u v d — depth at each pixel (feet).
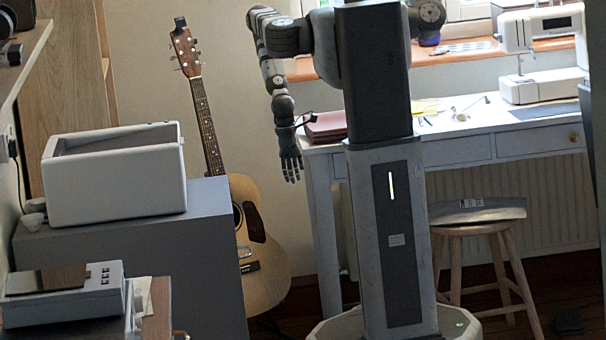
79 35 16.030
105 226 14.471
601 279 18.664
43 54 16.044
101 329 10.815
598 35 5.008
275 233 18.450
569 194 18.280
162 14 17.787
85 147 15.234
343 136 16.191
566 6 17.107
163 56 17.893
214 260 14.514
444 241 16.907
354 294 18.629
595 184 15.781
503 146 16.348
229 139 18.163
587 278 18.764
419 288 14.855
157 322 11.910
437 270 16.998
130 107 17.993
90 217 14.506
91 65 16.107
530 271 18.735
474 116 16.656
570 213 18.332
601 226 5.299
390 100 14.474
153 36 17.834
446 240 18.287
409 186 14.624
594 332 16.954
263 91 18.070
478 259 18.365
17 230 14.690
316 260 17.875
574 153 18.178
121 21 17.769
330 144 16.129
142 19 17.782
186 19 17.821
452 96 18.250
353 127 14.487
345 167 16.269
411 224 14.701
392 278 14.773
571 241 18.410
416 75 18.163
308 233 18.480
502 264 17.173
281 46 14.753
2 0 11.854
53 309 10.936
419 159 14.616
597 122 5.173
